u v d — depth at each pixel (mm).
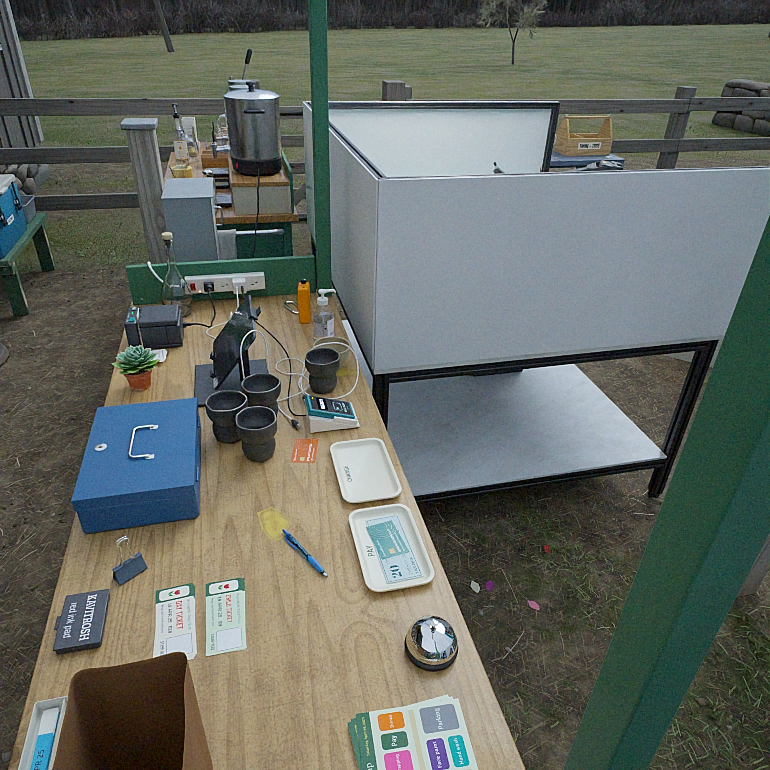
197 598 1007
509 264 1784
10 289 3765
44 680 879
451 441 2486
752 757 1682
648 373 3475
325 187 1870
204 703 857
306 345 1766
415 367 1904
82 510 1087
